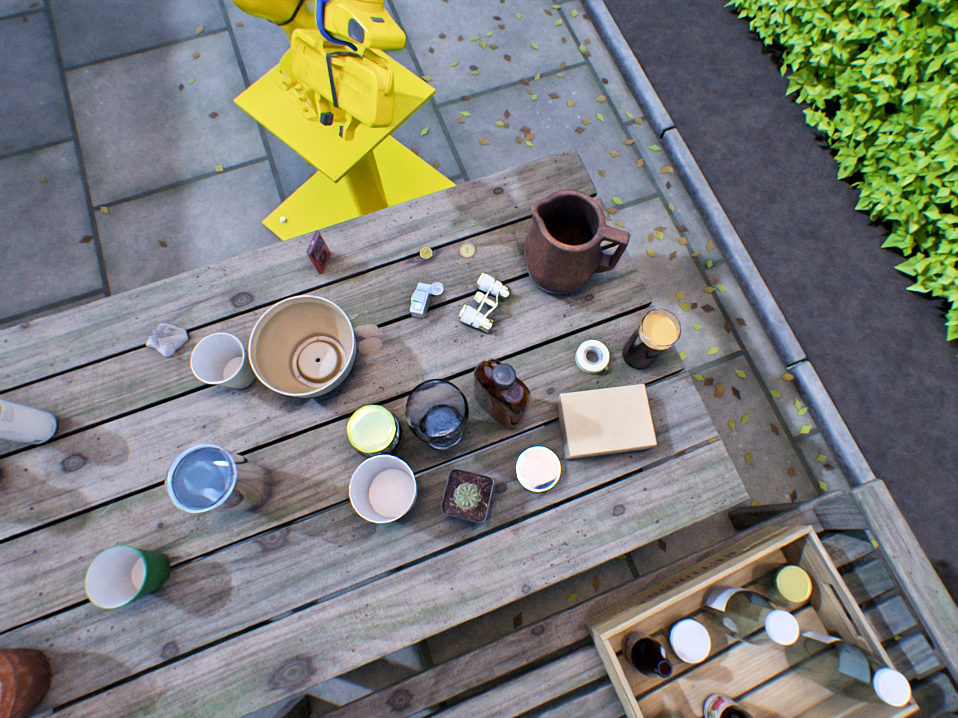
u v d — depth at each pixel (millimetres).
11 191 1906
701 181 1928
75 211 1890
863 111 1790
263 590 874
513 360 998
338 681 1484
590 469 943
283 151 1981
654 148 2019
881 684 883
